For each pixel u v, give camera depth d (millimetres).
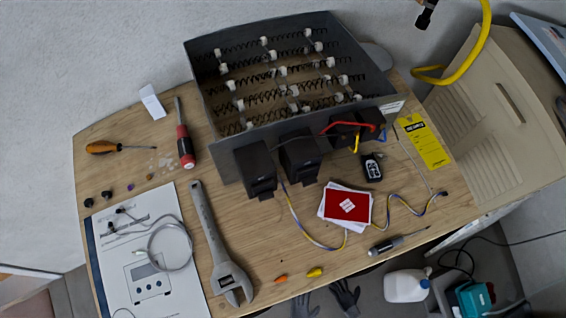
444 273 1164
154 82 507
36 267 1075
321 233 492
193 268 475
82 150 517
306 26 486
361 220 478
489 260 1368
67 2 234
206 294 471
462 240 1384
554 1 379
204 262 480
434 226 499
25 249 874
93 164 511
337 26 458
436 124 778
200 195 490
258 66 556
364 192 486
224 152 400
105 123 529
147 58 437
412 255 1365
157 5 330
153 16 349
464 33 583
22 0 181
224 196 501
